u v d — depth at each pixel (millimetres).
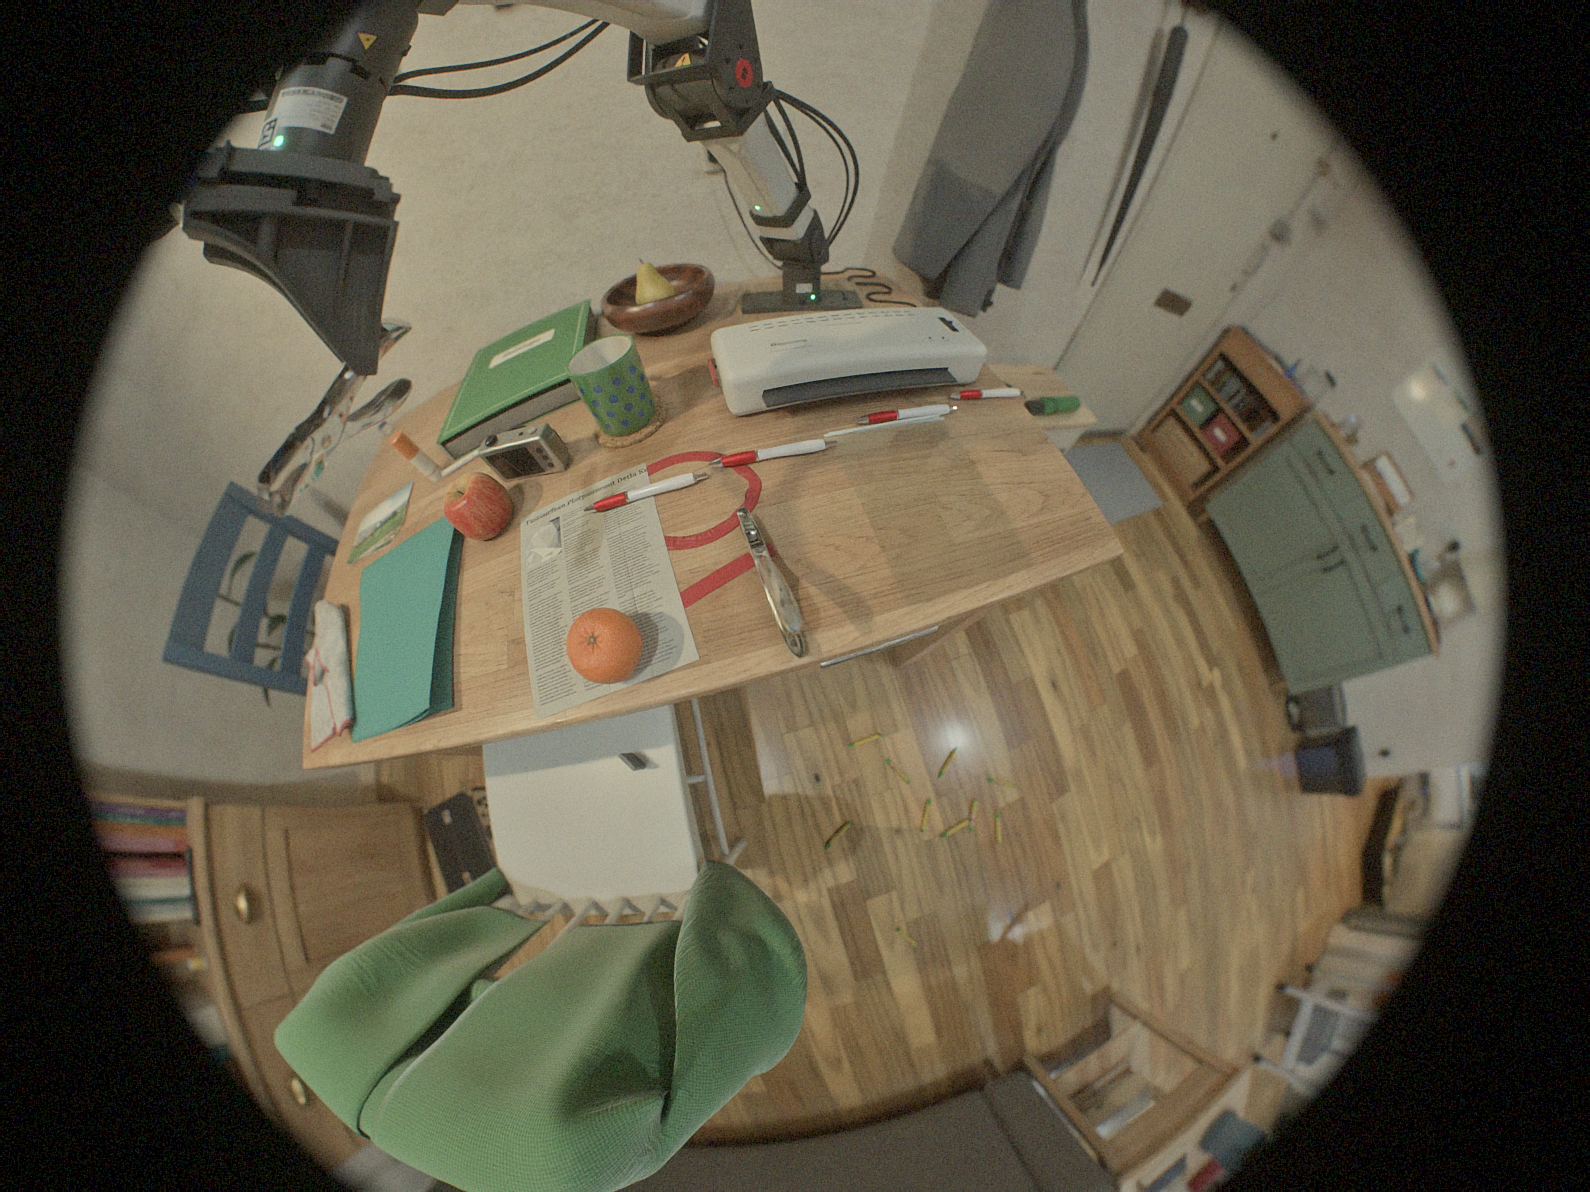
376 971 130
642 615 301
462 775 893
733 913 342
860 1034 597
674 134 289
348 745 248
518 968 220
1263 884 503
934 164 340
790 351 339
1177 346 816
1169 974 488
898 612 296
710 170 356
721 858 627
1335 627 484
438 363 470
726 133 173
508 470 354
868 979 673
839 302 463
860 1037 593
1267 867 528
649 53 95
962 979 644
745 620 298
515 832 463
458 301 392
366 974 118
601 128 246
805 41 174
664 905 429
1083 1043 457
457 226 280
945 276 576
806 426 380
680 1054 145
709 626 297
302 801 508
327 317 63
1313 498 522
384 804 670
